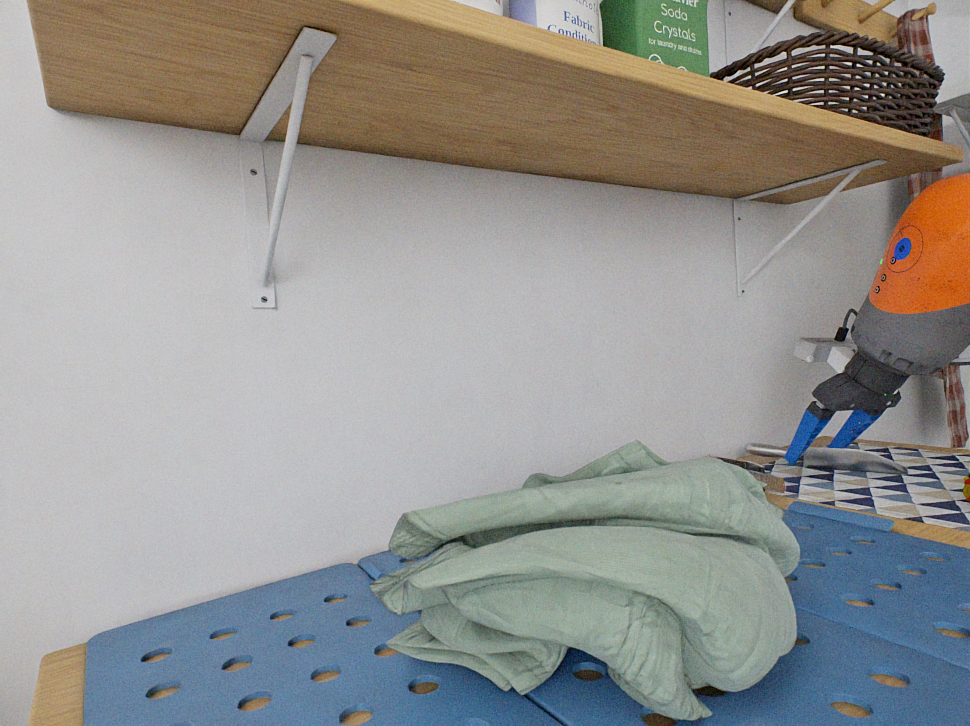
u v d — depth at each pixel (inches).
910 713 11.42
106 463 18.21
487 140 22.37
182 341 19.39
